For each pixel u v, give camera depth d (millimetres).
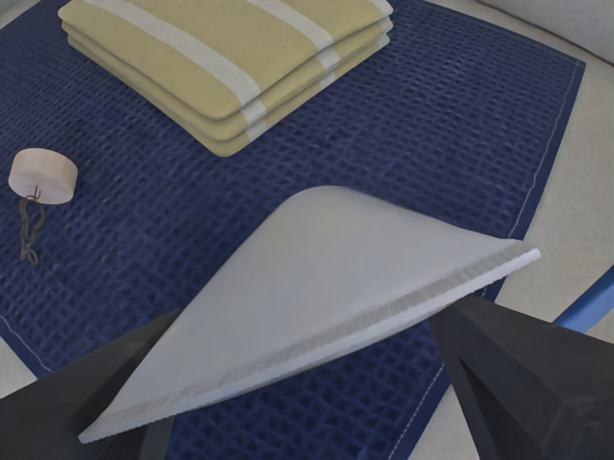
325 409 192
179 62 256
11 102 322
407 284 53
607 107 296
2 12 431
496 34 339
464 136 276
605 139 278
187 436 186
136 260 237
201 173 269
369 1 293
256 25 270
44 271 235
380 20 303
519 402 56
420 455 181
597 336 204
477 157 267
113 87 319
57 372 65
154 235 246
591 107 295
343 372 201
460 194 252
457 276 50
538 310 215
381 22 303
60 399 57
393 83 306
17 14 417
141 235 246
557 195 253
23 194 247
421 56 322
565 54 326
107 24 290
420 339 208
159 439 78
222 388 50
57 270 235
